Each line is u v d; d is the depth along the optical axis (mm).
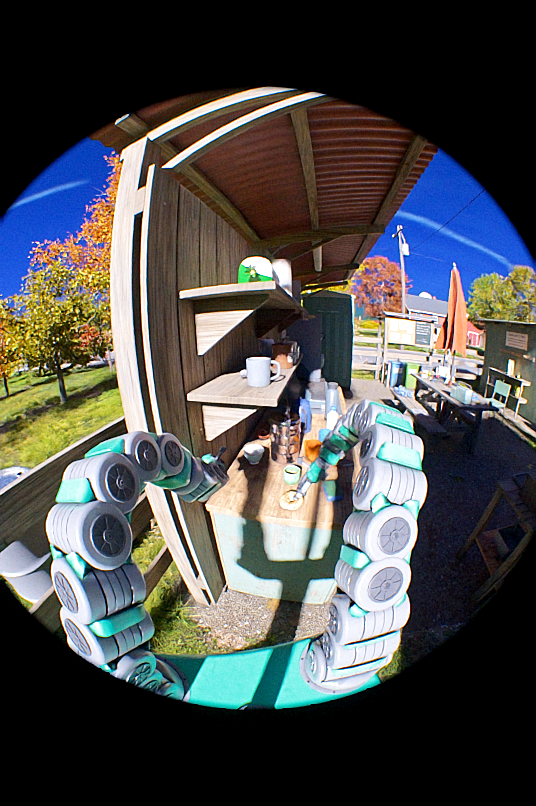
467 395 1953
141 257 472
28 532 604
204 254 746
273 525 814
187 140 484
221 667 261
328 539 772
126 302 527
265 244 1761
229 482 980
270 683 220
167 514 746
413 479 293
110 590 170
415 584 947
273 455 1106
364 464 361
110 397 5131
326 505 812
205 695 182
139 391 600
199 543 828
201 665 261
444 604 702
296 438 1063
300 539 806
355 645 184
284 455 1072
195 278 715
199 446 837
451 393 2232
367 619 201
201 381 830
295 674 239
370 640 183
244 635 826
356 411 540
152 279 512
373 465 320
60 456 517
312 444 1154
